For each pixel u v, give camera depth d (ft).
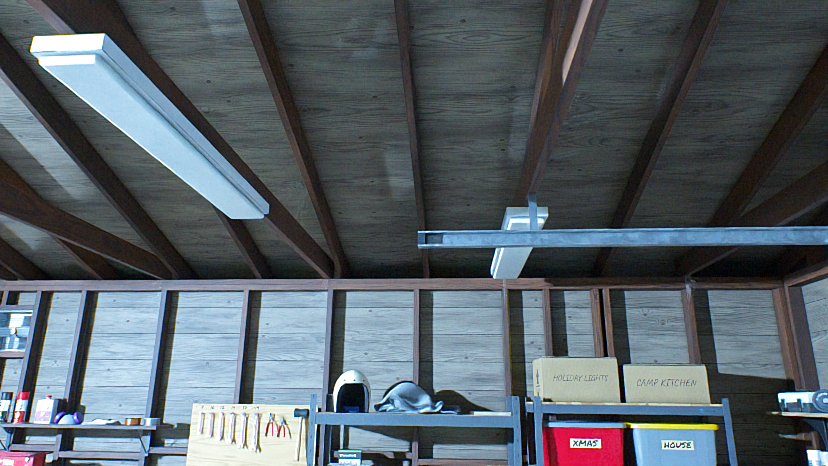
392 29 8.078
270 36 8.152
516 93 9.009
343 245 13.096
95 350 13.503
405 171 10.750
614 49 8.233
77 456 12.563
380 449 12.351
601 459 10.490
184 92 9.242
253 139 10.142
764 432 11.822
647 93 8.914
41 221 9.505
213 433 12.393
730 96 8.906
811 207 8.043
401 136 9.941
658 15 7.737
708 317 12.559
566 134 9.753
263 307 13.469
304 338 13.170
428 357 12.817
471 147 10.117
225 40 8.341
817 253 11.414
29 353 13.317
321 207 11.141
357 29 8.099
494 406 12.406
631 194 10.522
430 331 12.976
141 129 5.446
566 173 10.633
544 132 6.111
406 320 13.092
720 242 7.100
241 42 8.361
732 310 12.559
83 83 4.658
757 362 12.215
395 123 9.674
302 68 8.734
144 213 12.123
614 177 10.683
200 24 8.121
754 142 9.757
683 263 12.429
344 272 13.364
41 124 10.006
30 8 7.995
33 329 13.471
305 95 9.204
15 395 13.357
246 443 12.276
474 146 10.092
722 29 7.887
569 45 4.742
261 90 9.146
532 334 12.779
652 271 13.605
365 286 13.098
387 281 13.088
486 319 12.948
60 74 4.532
